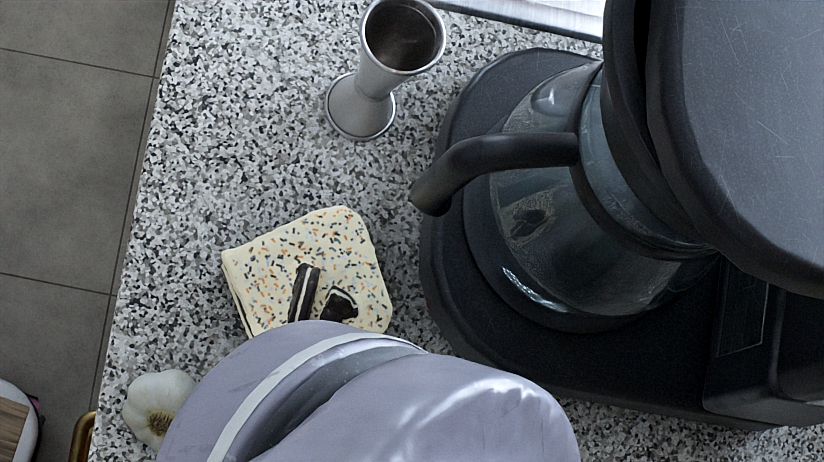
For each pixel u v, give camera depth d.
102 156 1.653
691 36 0.415
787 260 0.397
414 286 0.718
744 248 0.401
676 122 0.407
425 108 0.751
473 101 0.708
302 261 0.672
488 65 0.718
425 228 0.705
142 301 0.696
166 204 0.714
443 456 0.253
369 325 0.666
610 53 0.444
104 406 0.676
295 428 0.261
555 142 0.553
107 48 1.697
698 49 0.414
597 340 0.677
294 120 0.738
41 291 1.591
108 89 1.681
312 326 0.302
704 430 0.715
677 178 0.410
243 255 0.670
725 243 0.406
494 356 0.669
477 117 0.706
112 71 1.689
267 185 0.725
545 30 0.776
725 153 0.404
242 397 0.278
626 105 0.436
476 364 0.277
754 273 0.409
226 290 0.704
